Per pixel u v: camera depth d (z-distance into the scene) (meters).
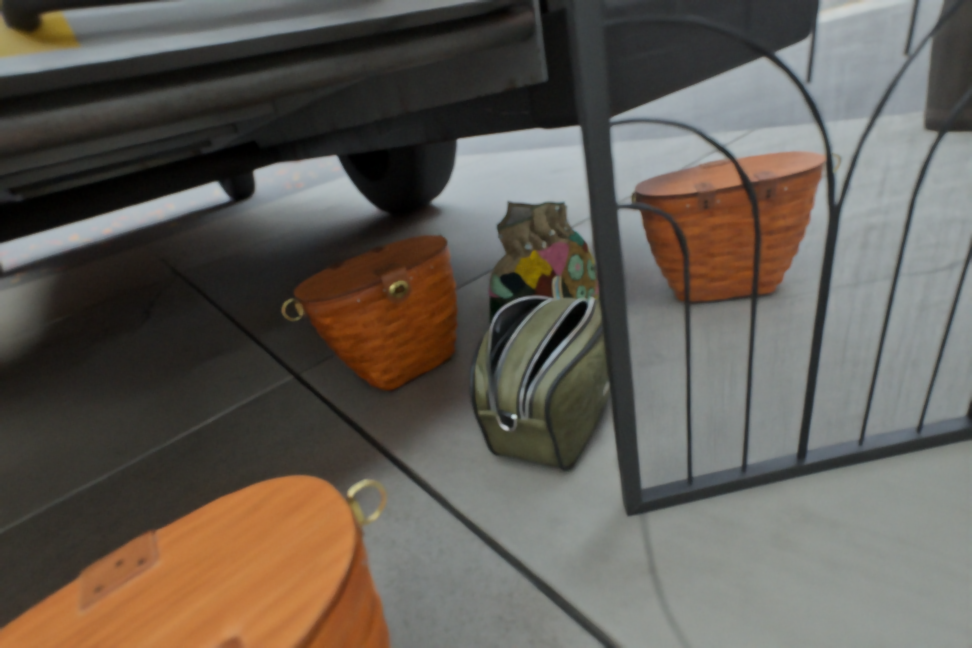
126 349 1.226
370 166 2.097
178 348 1.140
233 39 0.338
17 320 1.845
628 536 0.425
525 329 0.521
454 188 2.101
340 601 0.238
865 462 0.435
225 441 0.724
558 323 0.517
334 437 0.666
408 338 0.706
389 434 0.642
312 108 1.098
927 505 0.388
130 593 0.262
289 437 0.692
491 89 0.655
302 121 1.173
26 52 0.279
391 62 0.463
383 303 0.661
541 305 0.569
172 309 1.462
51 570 0.566
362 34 0.692
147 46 0.310
